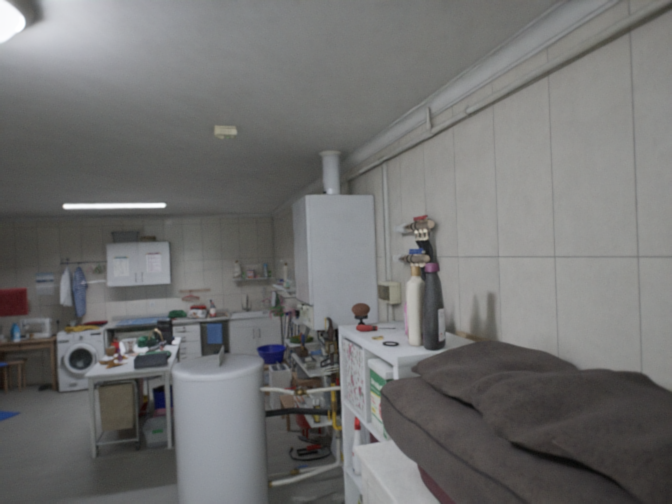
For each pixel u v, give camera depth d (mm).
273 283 7899
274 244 7859
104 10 1298
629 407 883
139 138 2689
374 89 2027
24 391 6577
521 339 1681
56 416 5454
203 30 1437
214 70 1751
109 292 7200
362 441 2278
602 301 1326
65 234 7034
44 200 5171
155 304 7383
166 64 1678
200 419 2729
